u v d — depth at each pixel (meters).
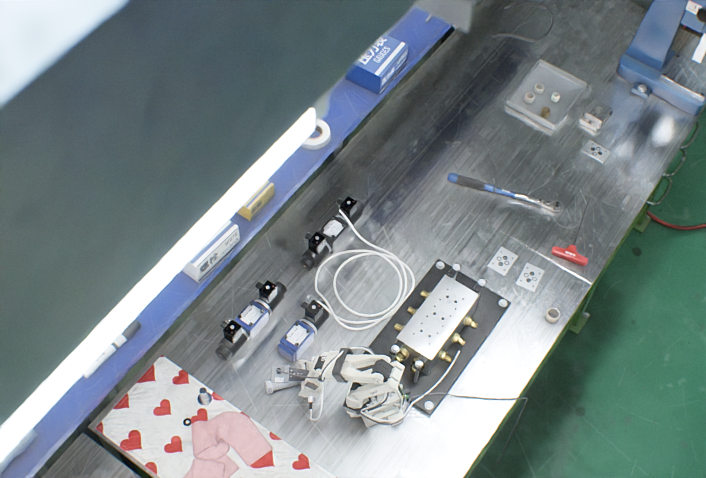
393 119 2.476
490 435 2.012
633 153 2.448
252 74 0.551
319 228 2.283
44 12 0.403
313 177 2.458
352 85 2.133
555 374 3.005
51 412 1.683
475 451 1.992
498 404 2.052
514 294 2.204
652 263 3.248
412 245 2.266
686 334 3.100
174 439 1.979
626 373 3.015
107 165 0.472
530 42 2.652
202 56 0.494
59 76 0.399
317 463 1.965
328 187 2.349
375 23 0.661
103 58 0.424
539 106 2.517
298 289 2.190
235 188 0.641
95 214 0.486
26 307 0.474
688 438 2.898
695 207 3.386
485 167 2.402
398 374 1.823
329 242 2.210
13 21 0.400
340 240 2.242
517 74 2.582
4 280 0.446
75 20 0.401
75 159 0.446
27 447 1.644
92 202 0.478
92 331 0.546
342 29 0.621
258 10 0.518
